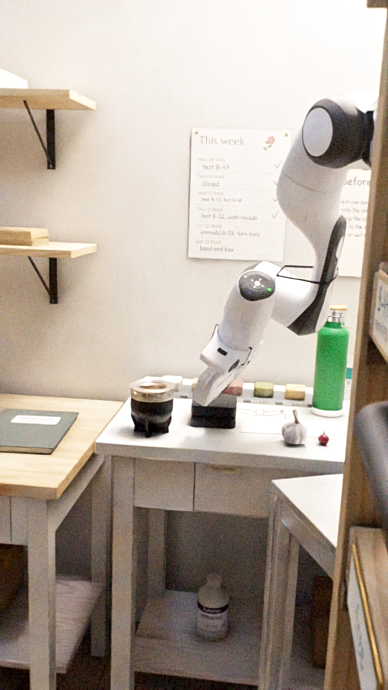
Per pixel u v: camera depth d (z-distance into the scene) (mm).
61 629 1763
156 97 1717
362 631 374
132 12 1679
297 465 1331
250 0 1638
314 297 1258
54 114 1743
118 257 1823
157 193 1771
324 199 1138
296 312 1279
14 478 1377
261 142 1705
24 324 1901
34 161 1793
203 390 1333
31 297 1881
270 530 1127
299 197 1140
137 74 1710
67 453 1516
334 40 1634
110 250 1822
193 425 1477
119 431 1435
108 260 1829
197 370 1867
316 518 989
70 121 1758
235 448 1361
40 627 1457
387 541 126
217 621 1754
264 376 1846
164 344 1862
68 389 1929
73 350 1900
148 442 1377
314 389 1584
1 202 1830
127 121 1739
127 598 1483
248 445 1380
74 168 1784
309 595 1978
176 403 1640
